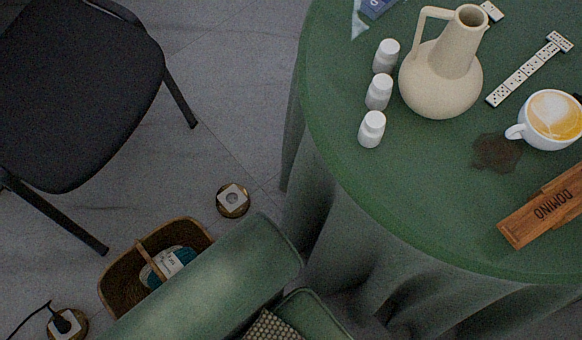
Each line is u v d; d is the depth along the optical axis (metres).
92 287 1.555
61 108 1.256
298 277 1.570
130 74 1.305
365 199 0.893
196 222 1.480
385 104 0.943
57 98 1.265
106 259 1.588
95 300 1.540
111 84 1.292
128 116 1.286
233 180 1.692
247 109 1.795
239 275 0.923
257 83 1.836
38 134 1.218
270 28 1.930
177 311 0.896
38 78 1.285
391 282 1.046
